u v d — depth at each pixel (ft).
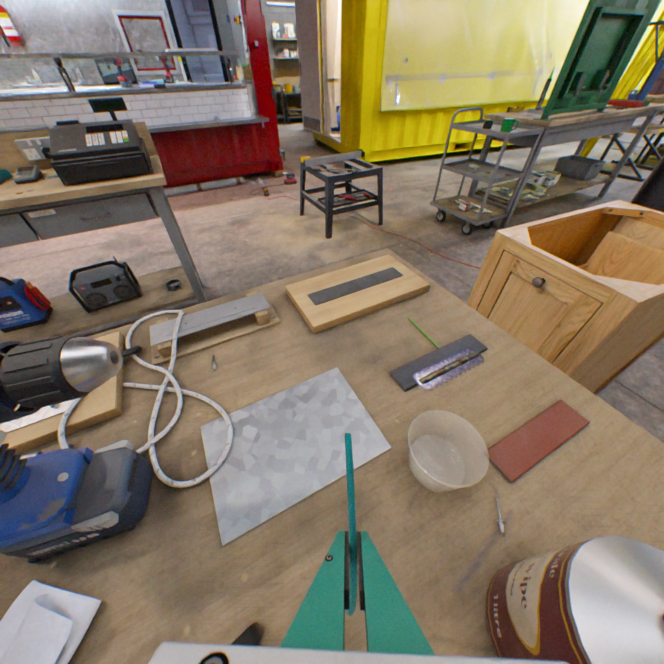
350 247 8.562
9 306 4.870
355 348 1.607
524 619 0.647
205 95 10.762
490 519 0.996
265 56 11.183
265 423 1.275
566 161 10.691
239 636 0.739
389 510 1.023
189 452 1.193
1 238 3.968
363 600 0.361
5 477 0.758
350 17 11.870
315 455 1.166
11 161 4.518
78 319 5.350
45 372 0.553
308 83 16.981
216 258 8.243
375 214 10.380
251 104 12.172
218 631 0.813
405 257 8.055
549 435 1.197
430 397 1.363
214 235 9.371
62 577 0.907
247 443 1.209
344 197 9.049
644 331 2.821
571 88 7.182
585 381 3.310
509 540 0.952
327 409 1.320
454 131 15.175
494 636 0.764
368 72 12.055
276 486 1.083
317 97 16.661
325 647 0.291
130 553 0.948
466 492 1.060
